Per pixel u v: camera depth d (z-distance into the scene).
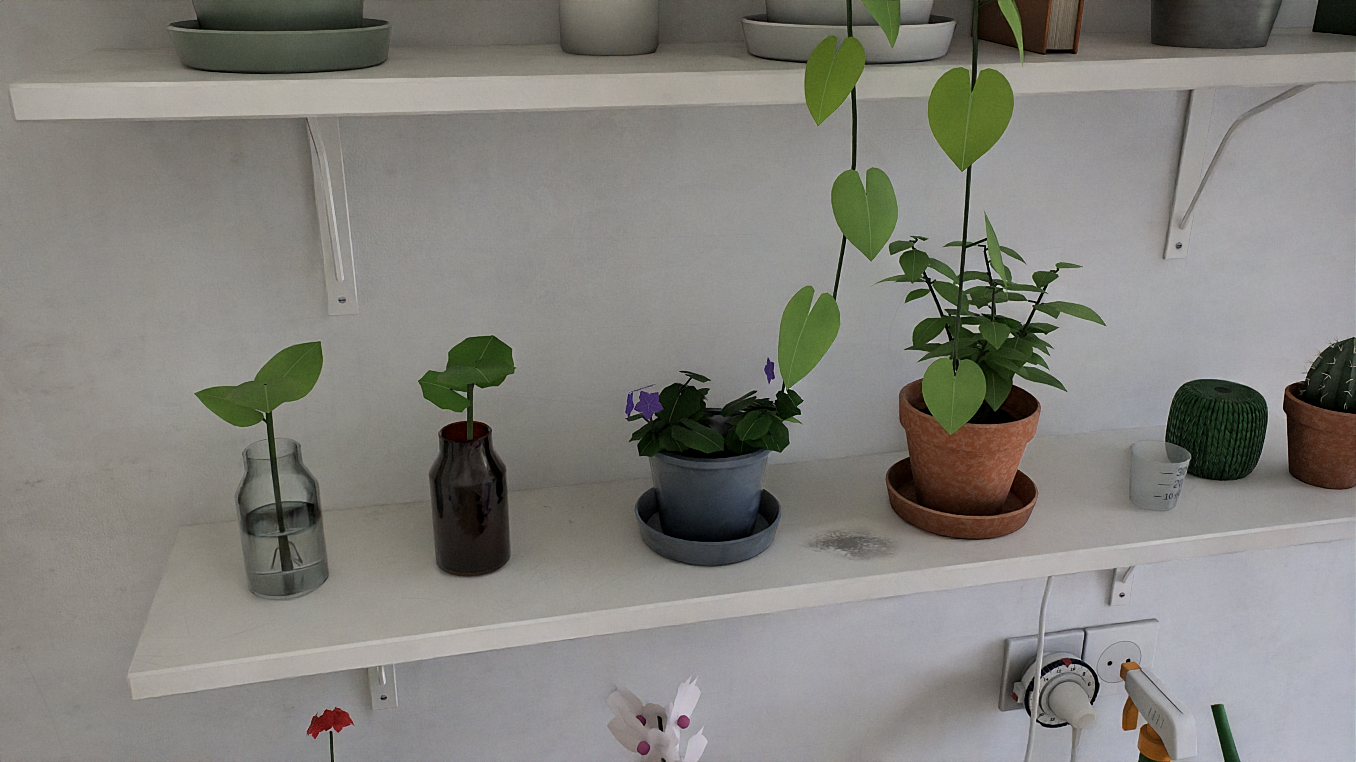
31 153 0.789
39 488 0.869
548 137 0.867
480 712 1.031
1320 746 1.309
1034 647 1.148
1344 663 1.271
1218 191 1.023
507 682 1.027
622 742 0.679
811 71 0.676
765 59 0.746
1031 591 1.133
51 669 0.921
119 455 0.874
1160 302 1.050
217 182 0.823
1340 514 0.930
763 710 1.106
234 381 0.875
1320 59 0.771
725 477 0.826
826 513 0.925
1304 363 1.113
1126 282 1.034
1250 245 1.051
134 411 0.865
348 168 0.840
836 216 0.683
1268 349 1.097
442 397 0.772
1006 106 0.680
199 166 0.816
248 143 0.819
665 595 0.810
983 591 1.119
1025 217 0.987
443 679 1.010
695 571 0.840
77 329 0.836
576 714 1.056
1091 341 1.047
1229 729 1.167
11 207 0.798
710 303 0.945
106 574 0.904
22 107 0.600
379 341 0.891
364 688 0.994
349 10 0.679
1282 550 1.192
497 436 0.942
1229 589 1.194
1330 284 1.088
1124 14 0.943
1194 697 1.237
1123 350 1.059
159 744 0.967
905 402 0.893
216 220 0.832
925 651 1.128
